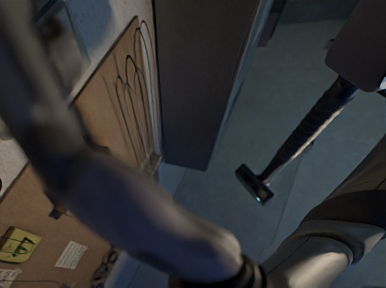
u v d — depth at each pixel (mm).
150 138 738
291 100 2028
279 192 1710
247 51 497
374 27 179
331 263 120
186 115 695
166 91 642
